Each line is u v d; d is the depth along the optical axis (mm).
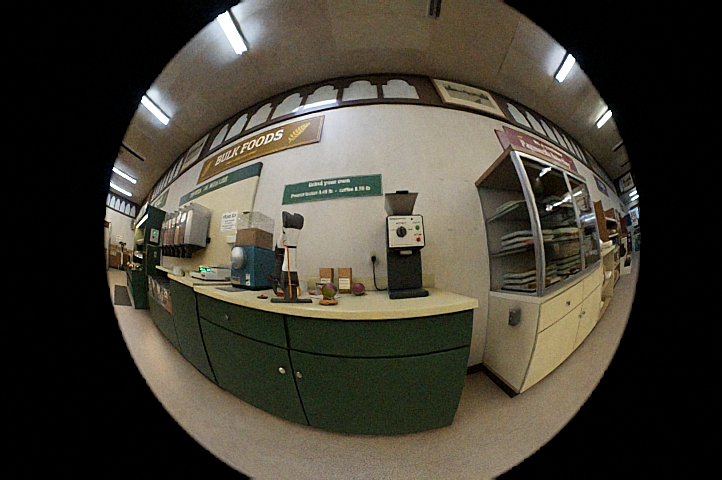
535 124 1527
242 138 1679
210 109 1414
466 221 1299
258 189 1471
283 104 1739
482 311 1155
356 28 909
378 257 1288
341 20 750
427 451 324
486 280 1201
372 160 1441
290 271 754
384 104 1591
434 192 1358
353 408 519
